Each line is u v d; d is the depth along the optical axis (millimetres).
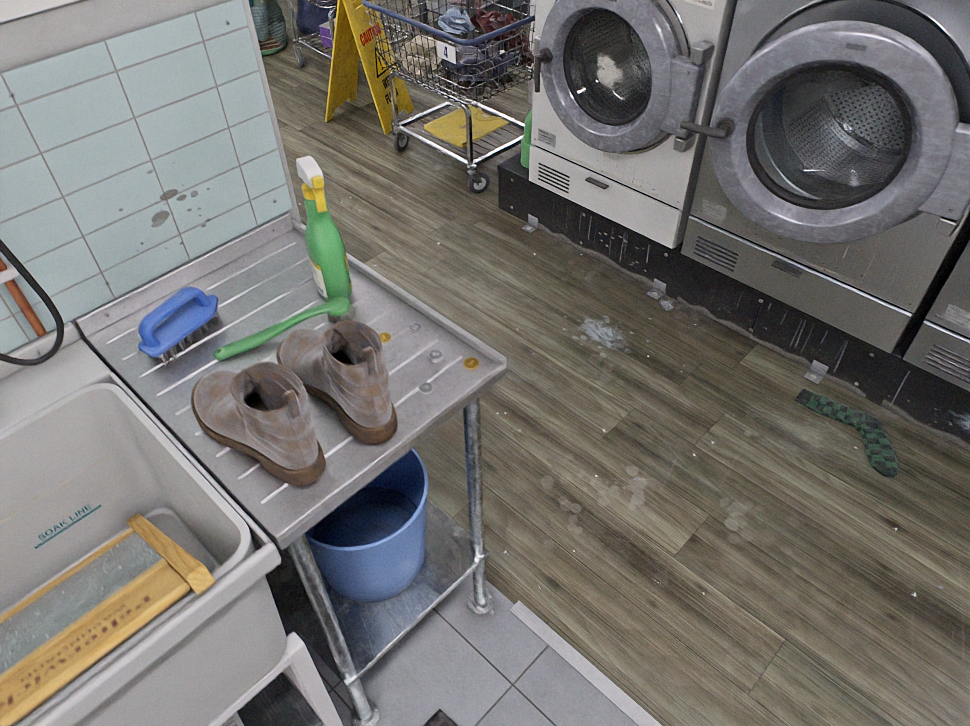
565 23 2207
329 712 1431
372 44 3382
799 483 2063
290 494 1026
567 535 1962
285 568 1629
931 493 2030
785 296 2239
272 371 997
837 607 1803
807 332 2300
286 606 1566
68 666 830
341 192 3187
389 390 1162
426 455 2162
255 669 1141
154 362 1219
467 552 1648
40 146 1067
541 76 2388
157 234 1275
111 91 1101
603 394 2318
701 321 2550
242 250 1415
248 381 995
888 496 2026
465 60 2833
